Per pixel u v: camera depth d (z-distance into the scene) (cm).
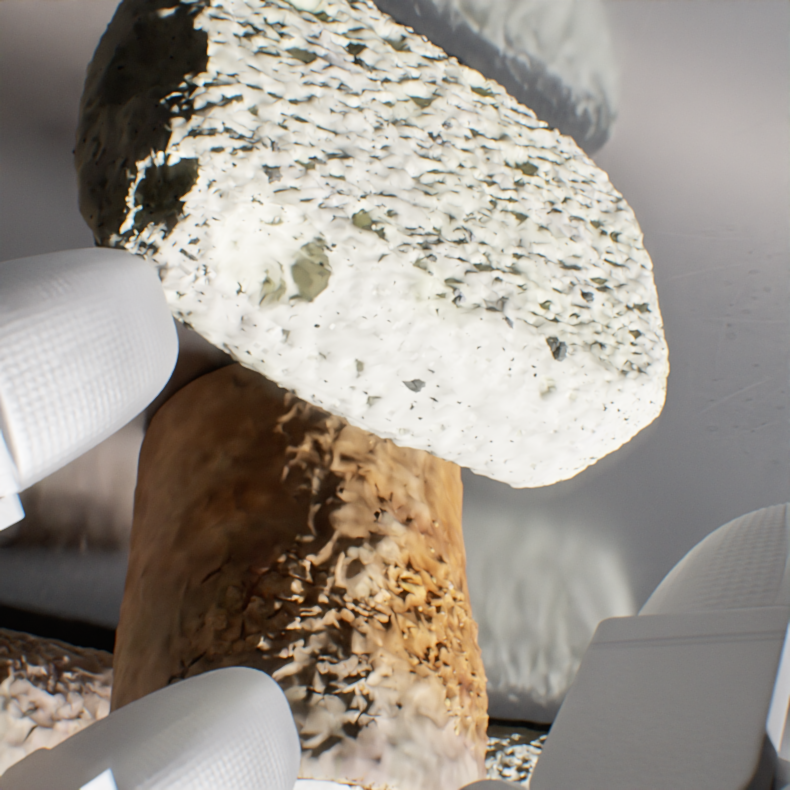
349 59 22.7
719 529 13.1
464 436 22.3
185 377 31.4
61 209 28.0
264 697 19.4
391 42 24.2
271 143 20.1
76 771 17.3
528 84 26.1
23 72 25.8
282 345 20.8
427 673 26.8
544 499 34.6
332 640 26.4
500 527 35.3
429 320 20.8
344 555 27.6
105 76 21.2
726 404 32.3
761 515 13.1
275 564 27.3
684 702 9.9
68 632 38.3
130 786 17.4
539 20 25.2
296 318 20.4
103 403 17.1
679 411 32.4
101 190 20.3
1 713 34.0
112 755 17.8
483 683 28.7
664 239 28.8
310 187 20.2
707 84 26.2
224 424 30.0
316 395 21.5
